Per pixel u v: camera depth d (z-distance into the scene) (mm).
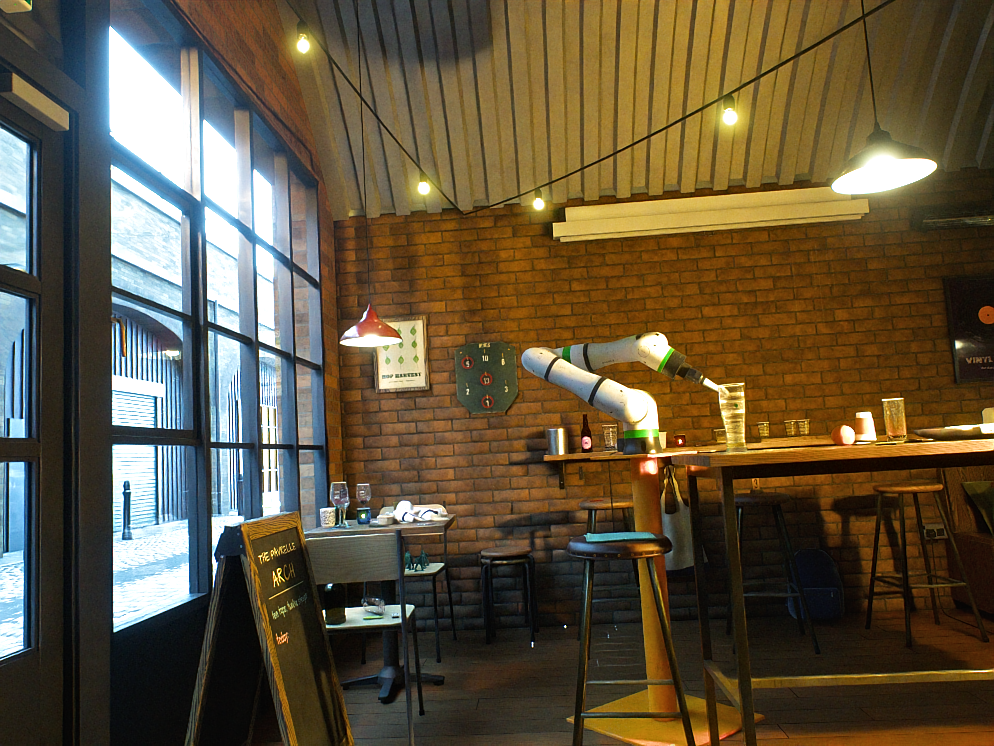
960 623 3944
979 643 3558
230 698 2270
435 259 4689
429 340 4645
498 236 4676
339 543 2685
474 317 4634
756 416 4456
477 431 4562
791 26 4027
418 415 4597
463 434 4566
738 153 4506
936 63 4160
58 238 2008
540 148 4499
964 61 4158
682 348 4526
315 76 4186
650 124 4378
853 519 4358
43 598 1855
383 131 4407
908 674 2234
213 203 2996
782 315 4505
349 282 4713
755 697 2993
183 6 2789
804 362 4468
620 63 4136
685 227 4533
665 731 2660
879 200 4534
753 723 2017
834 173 4557
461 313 4643
